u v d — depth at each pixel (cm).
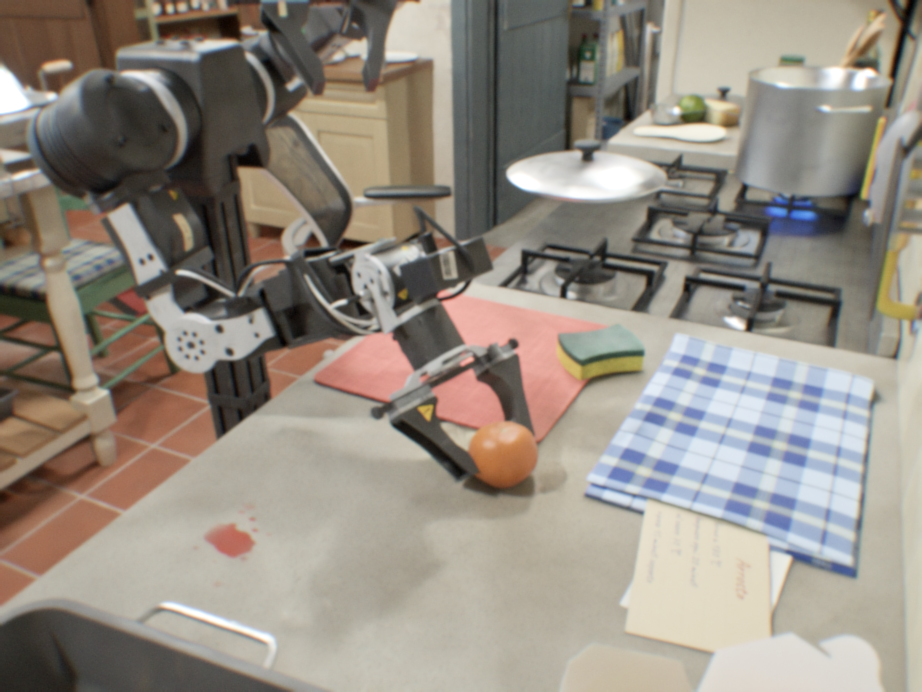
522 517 67.1
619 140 188.2
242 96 89.8
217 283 72.9
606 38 444.8
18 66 443.0
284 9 67.9
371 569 61.7
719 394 83.8
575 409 82.2
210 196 86.9
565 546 63.9
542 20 398.6
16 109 181.3
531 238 140.3
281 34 69.9
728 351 90.1
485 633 56.0
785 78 161.4
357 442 77.1
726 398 83.0
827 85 160.1
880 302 81.8
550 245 132.8
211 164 85.4
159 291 76.8
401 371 88.7
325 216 215.8
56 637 50.6
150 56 83.1
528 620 57.1
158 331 258.1
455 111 352.3
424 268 64.4
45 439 200.4
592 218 149.9
